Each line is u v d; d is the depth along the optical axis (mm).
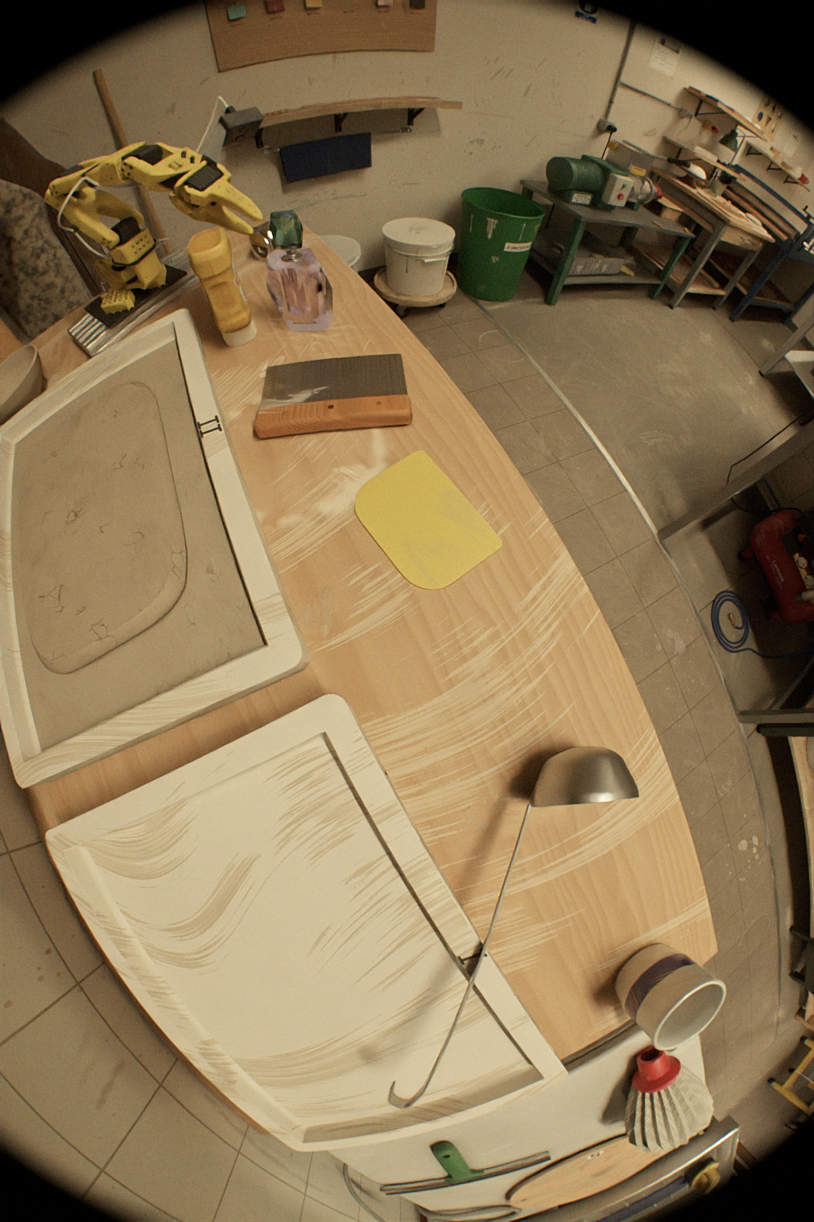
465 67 433
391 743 312
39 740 283
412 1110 210
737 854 1029
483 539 340
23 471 337
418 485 349
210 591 308
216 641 301
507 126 734
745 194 772
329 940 258
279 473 354
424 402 370
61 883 278
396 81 494
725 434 1366
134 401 324
